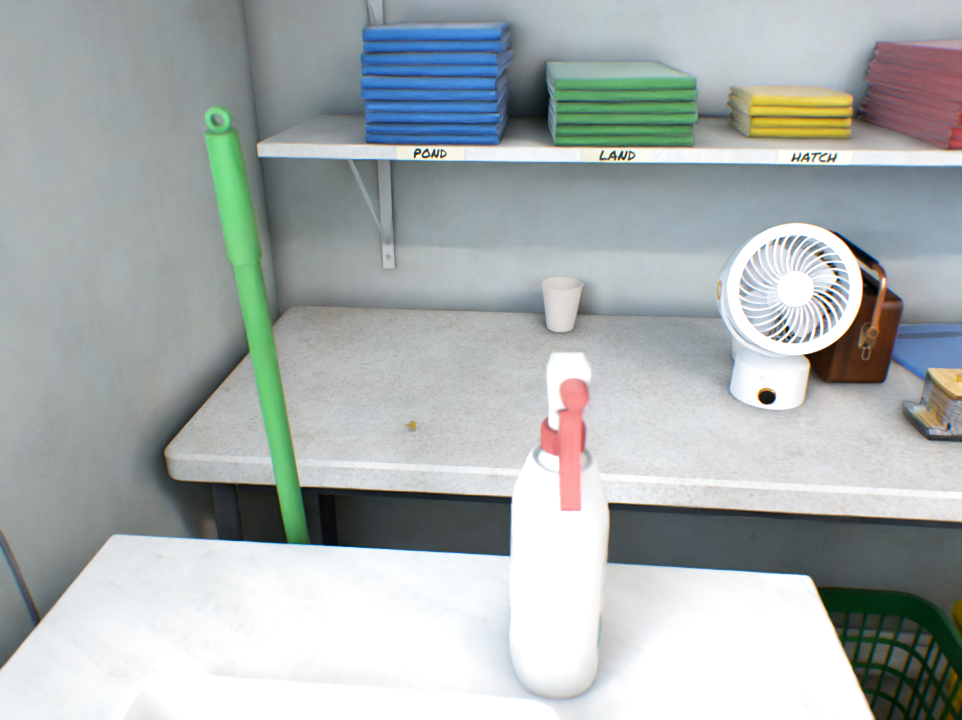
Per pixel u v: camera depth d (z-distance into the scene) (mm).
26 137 837
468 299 1608
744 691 620
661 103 1100
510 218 1530
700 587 730
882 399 1226
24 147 835
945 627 1545
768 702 611
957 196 1434
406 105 1131
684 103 1098
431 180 1514
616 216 1508
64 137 903
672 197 1483
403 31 1094
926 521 1065
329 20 1412
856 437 1120
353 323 1526
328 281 1622
